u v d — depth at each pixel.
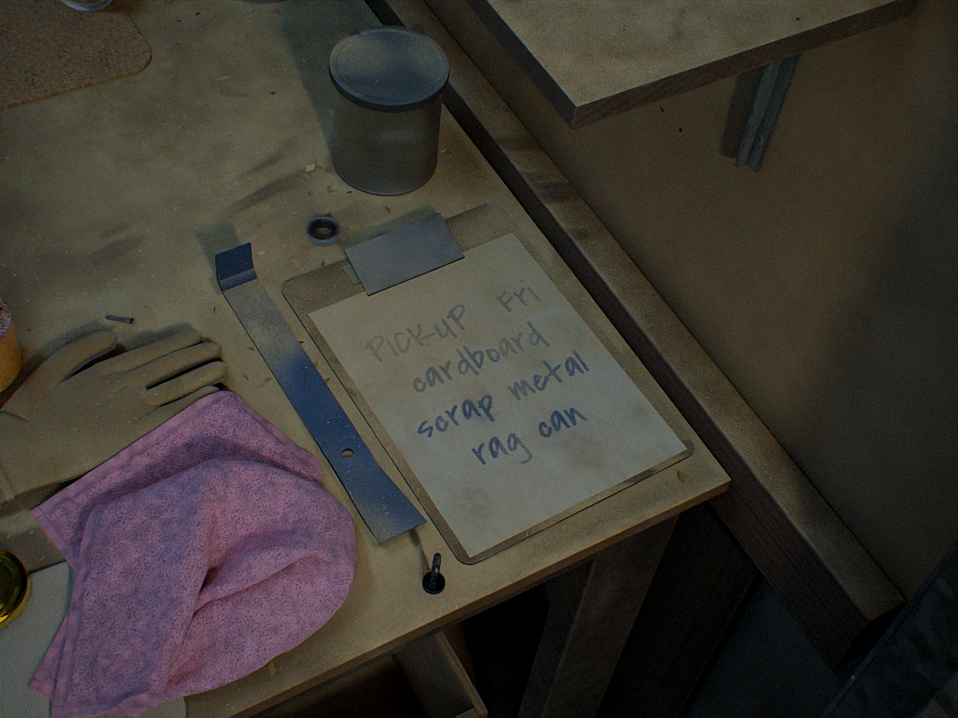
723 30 0.744
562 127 1.220
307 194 1.245
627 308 1.154
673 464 1.092
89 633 0.944
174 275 1.173
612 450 1.093
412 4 1.380
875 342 0.929
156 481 1.040
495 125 1.280
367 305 1.165
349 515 1.014
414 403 1.106
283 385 1.105
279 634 0.949
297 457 1.061
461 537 1.032
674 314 1.154
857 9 0.765
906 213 0.856
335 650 0.971
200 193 1.235
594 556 1.151
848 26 0.769
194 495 0.975
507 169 1.265
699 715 1.403
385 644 0.980
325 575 0.970
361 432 1.088
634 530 1.064
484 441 1.088
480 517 1.044
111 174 1.239
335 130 1.231
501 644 1.856
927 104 0.806
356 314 1.158
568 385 1.130
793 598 1.074
